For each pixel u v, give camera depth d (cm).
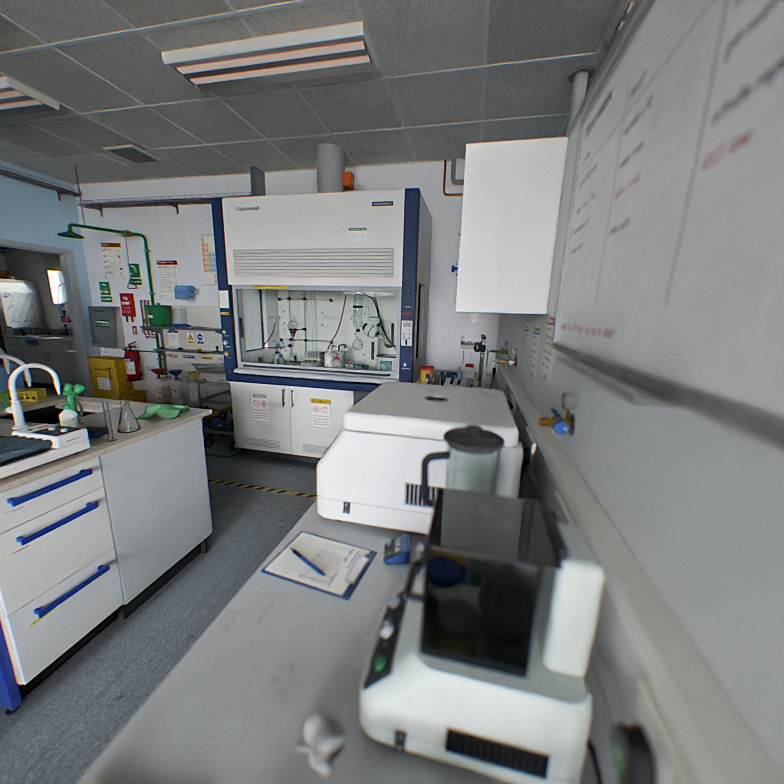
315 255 284.9
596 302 69.6
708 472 36.1
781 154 28.7
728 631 32.0
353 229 273.8
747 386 30.4
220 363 427.4
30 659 127.9
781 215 28.3
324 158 301.2
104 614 153.9
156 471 174.6
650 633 37.4
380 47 188.7
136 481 164.3
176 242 407.8
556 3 159.3
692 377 37.9
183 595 182.2
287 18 171.6
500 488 83.4
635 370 50.2
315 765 44.5
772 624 27.7
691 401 36.9
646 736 32.1
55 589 134.2
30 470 124.0
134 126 280.2
